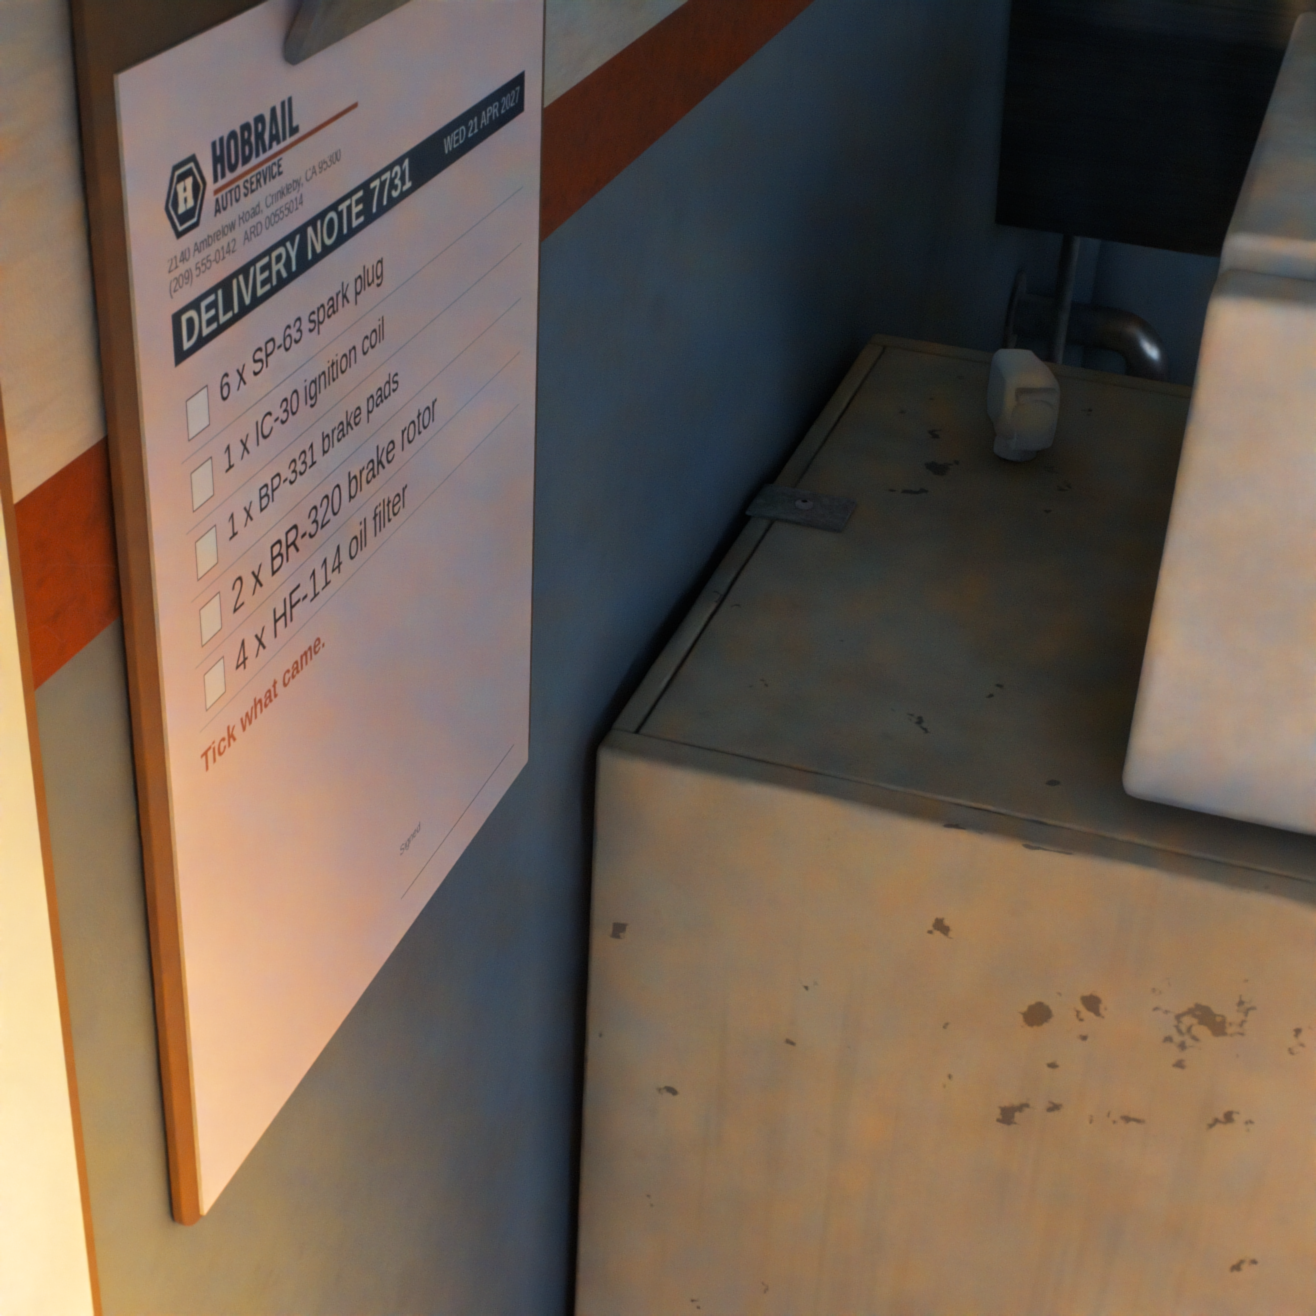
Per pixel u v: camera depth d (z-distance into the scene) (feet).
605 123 2.247
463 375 1.956
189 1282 1.816
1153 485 3.263
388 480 1.838
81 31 1.281
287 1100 1.944
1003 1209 2.713
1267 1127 2.534
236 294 1.514
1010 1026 2.580
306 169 1.579
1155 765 2.473
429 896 2.144
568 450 2.343
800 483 3.207
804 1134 2.756
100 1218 1.635
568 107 2.131
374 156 1.685
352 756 1.882
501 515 2.126
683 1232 2.900
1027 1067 2.600
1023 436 3.229
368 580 1.840
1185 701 2.425
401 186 1.745
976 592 2.951
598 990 2.751
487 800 2.257
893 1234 2.788
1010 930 2.517
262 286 1.549
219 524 1.558
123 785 1.535
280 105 1.521
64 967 1.477
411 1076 2.256
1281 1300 2.645
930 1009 2.605
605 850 2.644
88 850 1.505
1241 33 4.499
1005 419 3.232
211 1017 1.710
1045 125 4.786
